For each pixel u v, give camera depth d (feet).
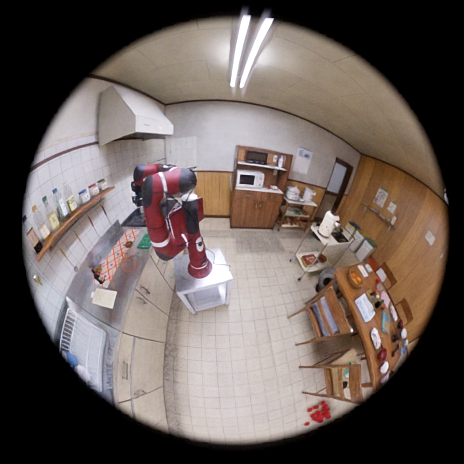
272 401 1.143
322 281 4.512
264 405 1.035
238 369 2.304
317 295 3.715
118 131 1.483
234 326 3.611
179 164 6.497
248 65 1.272
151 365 1.363
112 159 2.236
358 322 1.566
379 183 4.809
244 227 8.435
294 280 5.372
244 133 5.745
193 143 5.825
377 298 1.850
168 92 2.683
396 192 3.346
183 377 1.785
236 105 4.610
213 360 2.510
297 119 5.054
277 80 1.972
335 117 3.044
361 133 2.910
